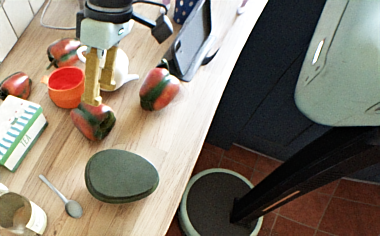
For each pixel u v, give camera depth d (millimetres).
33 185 517
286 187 608
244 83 830
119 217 453
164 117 465
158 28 277
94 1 261
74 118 460
